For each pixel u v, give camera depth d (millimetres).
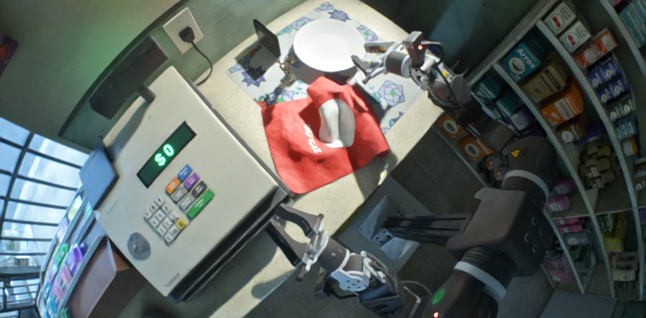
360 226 982
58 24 180
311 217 460
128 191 370
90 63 307
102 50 314
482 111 482
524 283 1347
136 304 492
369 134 531
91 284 348
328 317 1330
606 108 396
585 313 748
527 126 925
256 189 431
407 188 1504
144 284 508
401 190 1025
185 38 454
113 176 355
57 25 179
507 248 248
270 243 544
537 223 245
